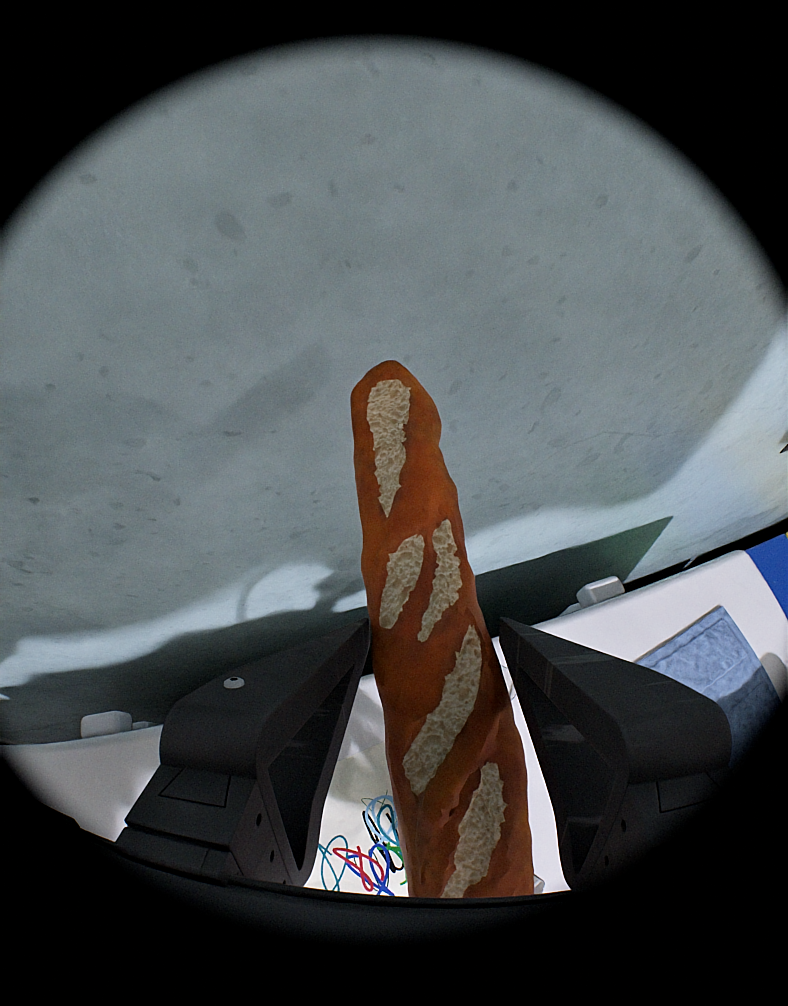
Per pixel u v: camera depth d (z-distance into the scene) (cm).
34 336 15.1
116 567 30.7
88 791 33.1
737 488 58.1
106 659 46.5
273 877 6.4
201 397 20.3
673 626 40.0
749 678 35.6
